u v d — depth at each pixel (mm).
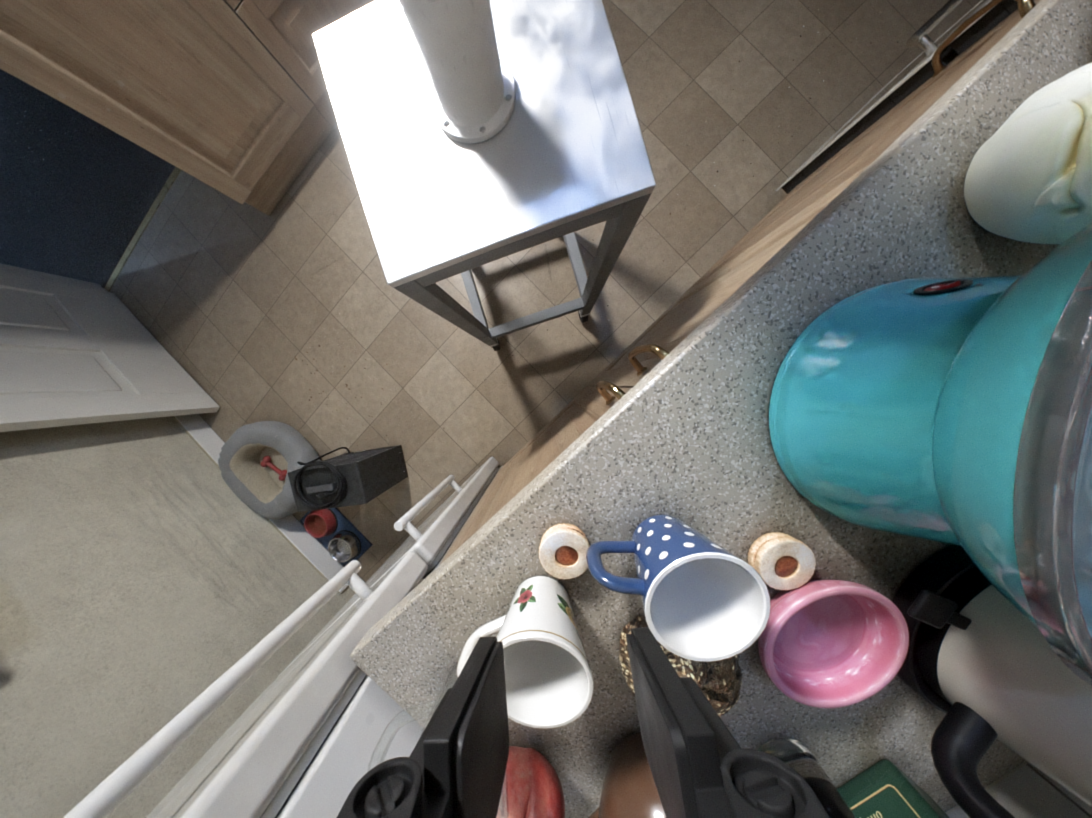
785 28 921
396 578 426
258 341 1238
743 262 560
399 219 390
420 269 395
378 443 1240
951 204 197
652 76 981
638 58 977
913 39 512
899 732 248
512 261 1101
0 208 1300
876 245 205
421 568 475
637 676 69
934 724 244
